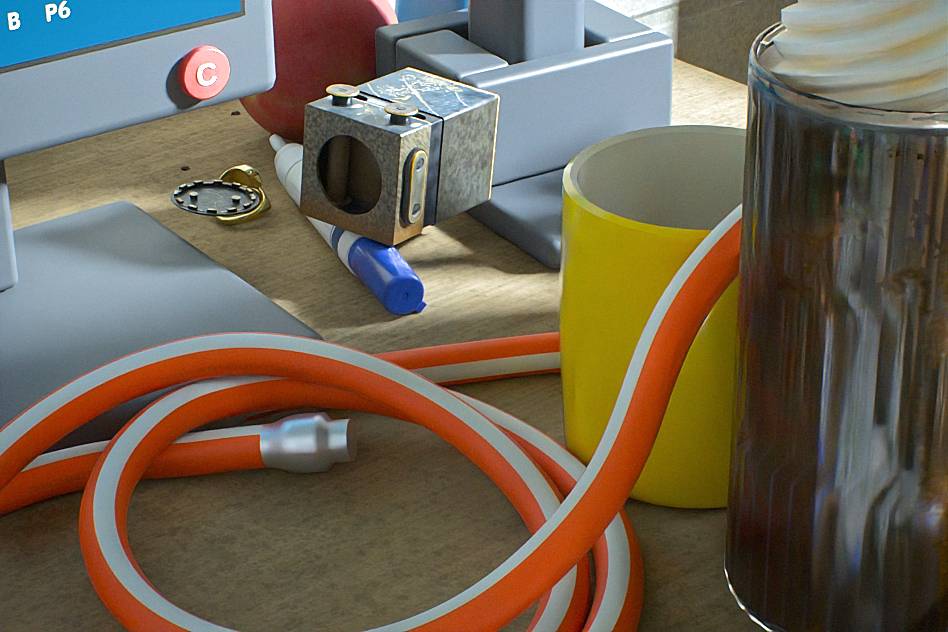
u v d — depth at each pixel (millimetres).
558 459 629
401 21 901
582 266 606
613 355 606
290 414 679
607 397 615
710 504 620
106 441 641
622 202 650
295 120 843
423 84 776
